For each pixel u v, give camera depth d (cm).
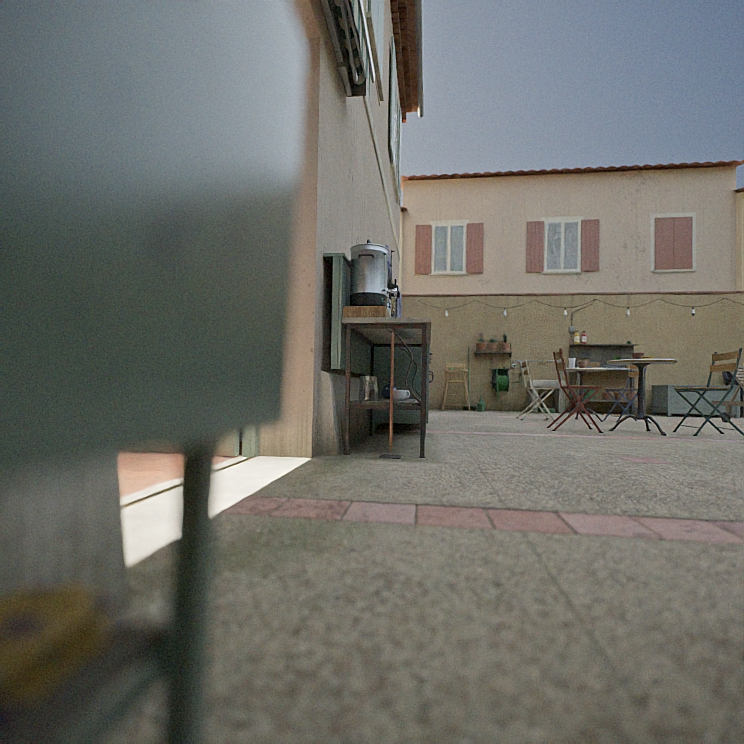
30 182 12.9
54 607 29.2
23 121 12.6
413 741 47.3
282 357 35.6
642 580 89.3
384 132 573.2
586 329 836.9
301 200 240.8
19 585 56.0
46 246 13.5
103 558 70.2
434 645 65.2
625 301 828.8
